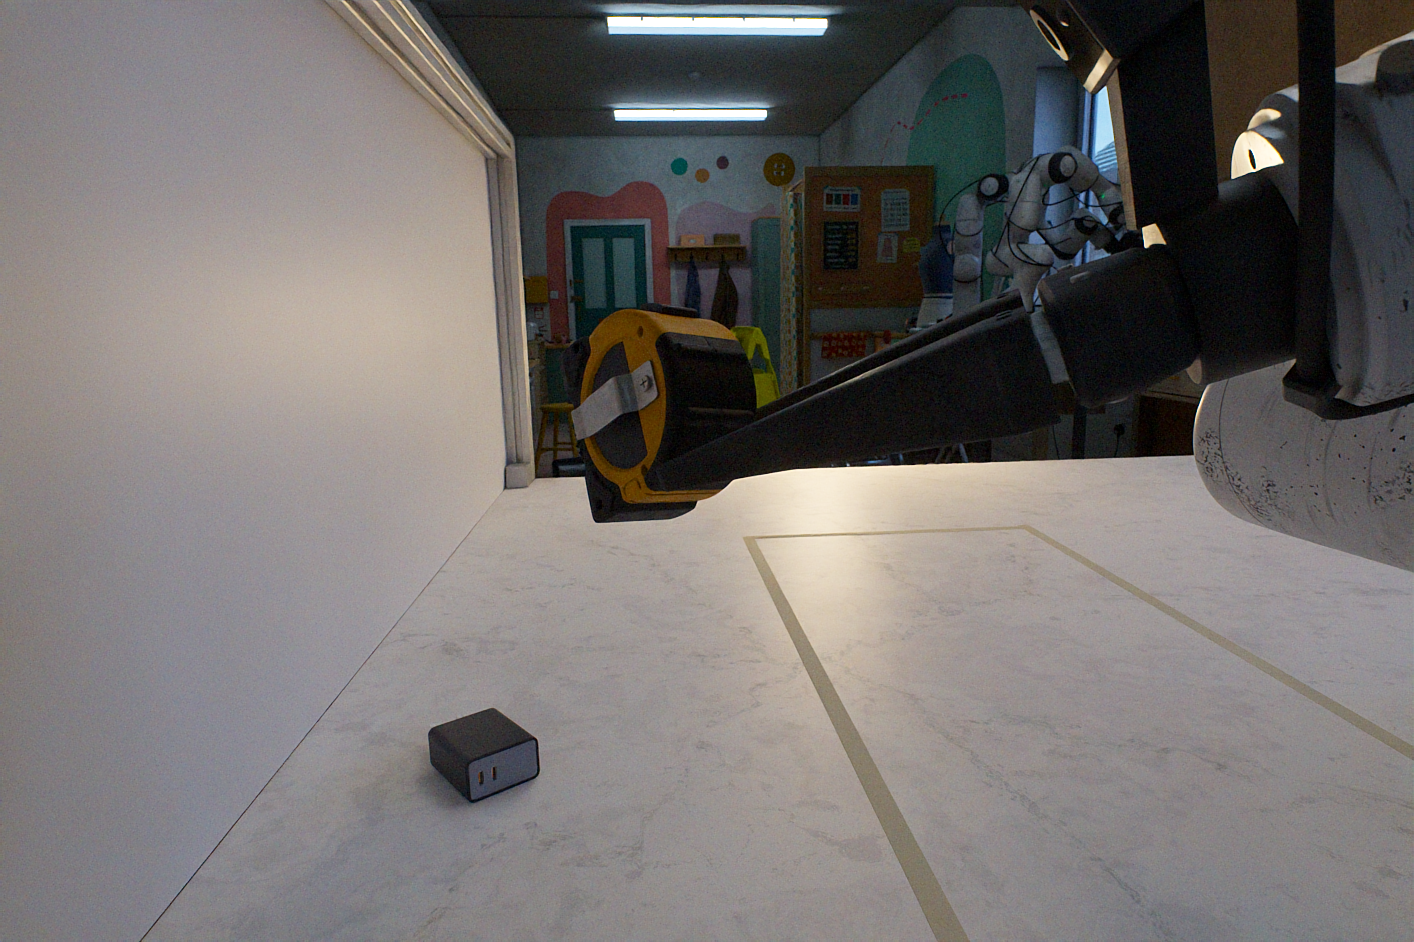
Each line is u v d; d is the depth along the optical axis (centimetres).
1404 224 20.4
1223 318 23.7
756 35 627.2
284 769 55.0
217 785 47.3
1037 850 45.1
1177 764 53.2
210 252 48.6
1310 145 19.1
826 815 48.7
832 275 631.5
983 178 343.1
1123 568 92.7
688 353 30.4
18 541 33.1
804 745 56.5
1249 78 309.3
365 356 74.6
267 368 55.3
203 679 46.2
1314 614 78.0
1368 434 32.7
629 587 90.0
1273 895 41.3
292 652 57.6
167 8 45.0
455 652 73.5
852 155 851.7
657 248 995.3
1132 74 24.1
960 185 580.1
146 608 41.3
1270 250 23.0
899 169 621.0
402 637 77.3
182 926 40.8
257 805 50.9
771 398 291.3
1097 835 46.3
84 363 37.4
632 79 737.7
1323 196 19.6
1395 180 20.4
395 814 49.7
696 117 849.1
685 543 106.6
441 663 71.3
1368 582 86.4
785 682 66.2
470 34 611.0
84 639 36.7
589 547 105.8
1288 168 22.2
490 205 138.5
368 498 74.1
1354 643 71.3
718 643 74.3
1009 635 74.6
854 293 633.4
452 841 47.0
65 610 35.6
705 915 40.8
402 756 56.3
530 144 961.2
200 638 46.0
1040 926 39.6
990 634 74.9
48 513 34.8
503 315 141.7
